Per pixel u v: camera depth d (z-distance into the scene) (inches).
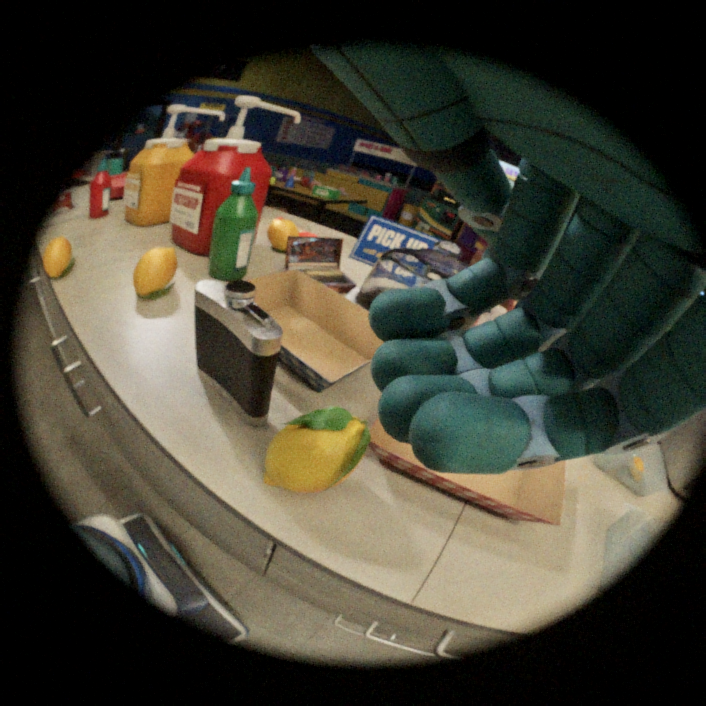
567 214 2.81
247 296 7.61
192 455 8.11
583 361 2.53
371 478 9.53
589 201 2.11
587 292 2.69
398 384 3.15
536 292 3.33
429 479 9.23
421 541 7.97
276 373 12.09
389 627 13.62
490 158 2.80
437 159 2.70
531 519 8.15
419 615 7.00
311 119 239.46
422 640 14.96
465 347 3.86
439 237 170.09
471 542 8.21
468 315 4.17
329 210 129.12
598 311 2.26
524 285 3.82
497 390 3.03
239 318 7.58
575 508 10.12
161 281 12.79
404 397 2.97
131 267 14.89
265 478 8.01
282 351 11.31
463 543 8.14
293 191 95.18
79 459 32.40
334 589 9.14
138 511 31.49
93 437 36.88
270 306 15.24
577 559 7.84
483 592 6.58
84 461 32.70
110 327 10.76
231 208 13.54
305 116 230.02
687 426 13.49
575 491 10.97
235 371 8.77
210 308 8.14
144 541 16.68
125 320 11.44
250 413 9.28
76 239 15.77
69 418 36.67
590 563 7.64
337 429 7.61
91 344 9.62
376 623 13.30
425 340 3.89
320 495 8.52
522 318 3.54
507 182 3.30
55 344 13.50
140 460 16.91
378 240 23.43
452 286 4.08
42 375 39.10
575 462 12.57
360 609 10.96
